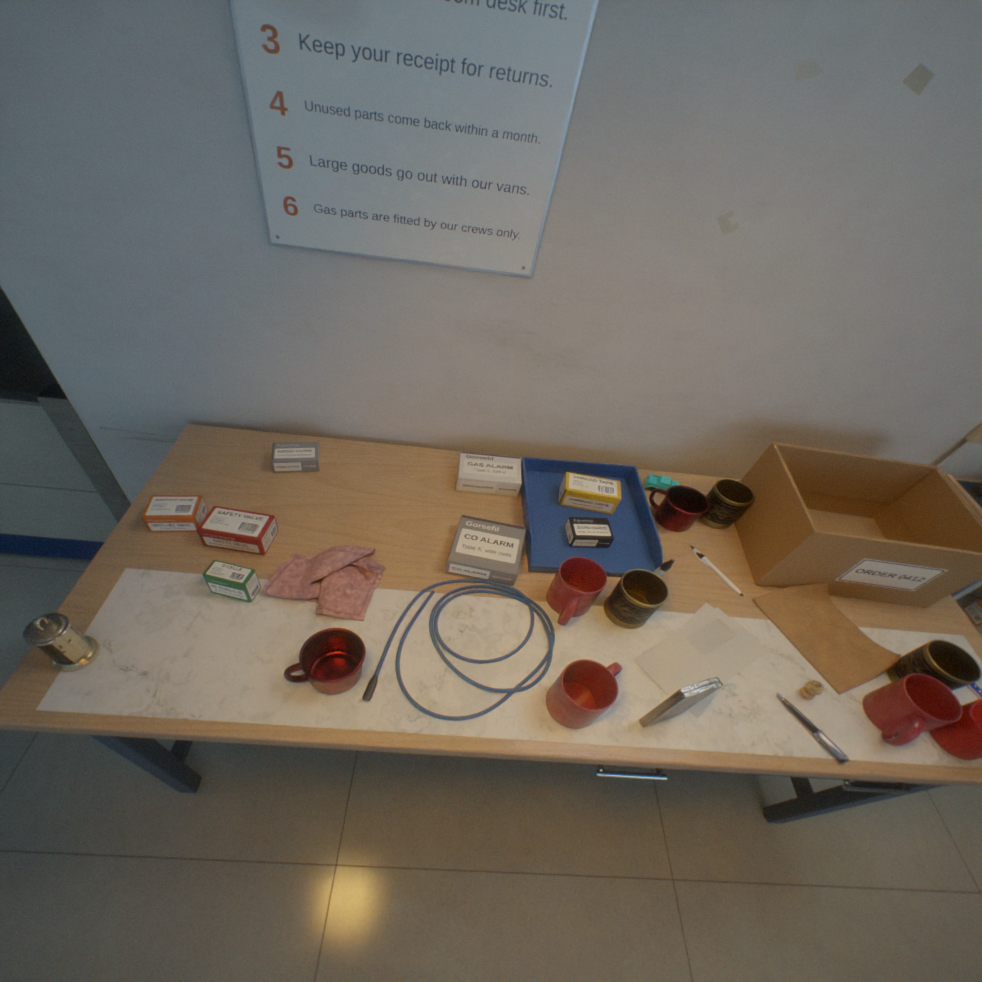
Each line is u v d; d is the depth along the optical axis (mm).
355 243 874
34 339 1048
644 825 1390
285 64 692
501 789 1411
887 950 1259
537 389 1110
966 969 1251
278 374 1099
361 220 845
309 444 1131
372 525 1039
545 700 823
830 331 984
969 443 1170
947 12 640
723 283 917
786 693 881
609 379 1085
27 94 731
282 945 1140
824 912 1299
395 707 788
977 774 822
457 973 1141
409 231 856
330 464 1149
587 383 1094
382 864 1264
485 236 859
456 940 1180
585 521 1062
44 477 1404
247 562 943
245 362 1077
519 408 1153
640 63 686
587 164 779
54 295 971
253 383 1119
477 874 1271
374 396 1138
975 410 1121
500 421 1184
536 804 1395
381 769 1412
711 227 844
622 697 842
